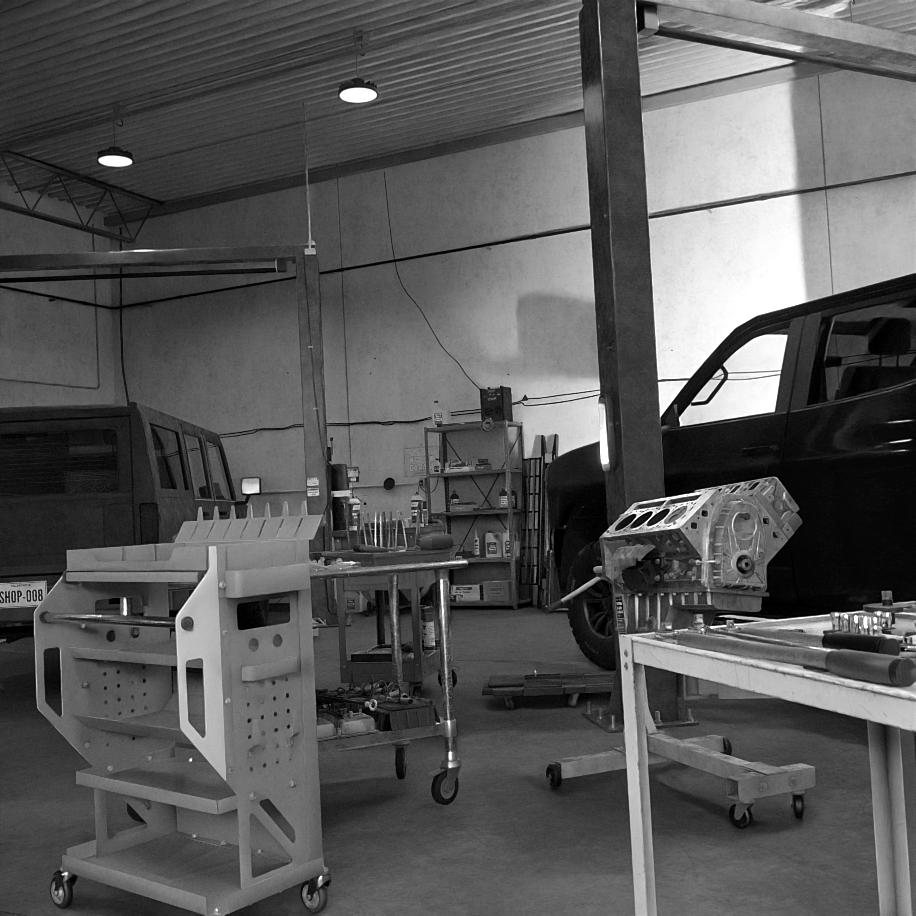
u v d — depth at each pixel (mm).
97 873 2912
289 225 12716
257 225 12923
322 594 10198
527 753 4645
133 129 11070
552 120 11154
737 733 4818
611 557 4050
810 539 5100
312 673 2945
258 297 12901
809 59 5954
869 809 3592
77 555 3055
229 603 2739
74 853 3092
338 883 3145
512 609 10925
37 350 12767
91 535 6596
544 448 11141
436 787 3872
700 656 1596
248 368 12951
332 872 3243
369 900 2995
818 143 10067
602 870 3138
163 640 3336
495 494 11483
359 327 12266
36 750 5240
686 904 2845
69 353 13218
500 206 11506
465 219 11688
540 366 11275
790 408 5266
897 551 4639
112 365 13868
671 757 3976
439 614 3962
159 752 3293
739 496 3663
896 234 9754
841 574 4947
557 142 11227
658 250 10732
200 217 13310
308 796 2903
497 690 5626
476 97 10687
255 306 12918
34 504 6592
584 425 11050
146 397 13654
